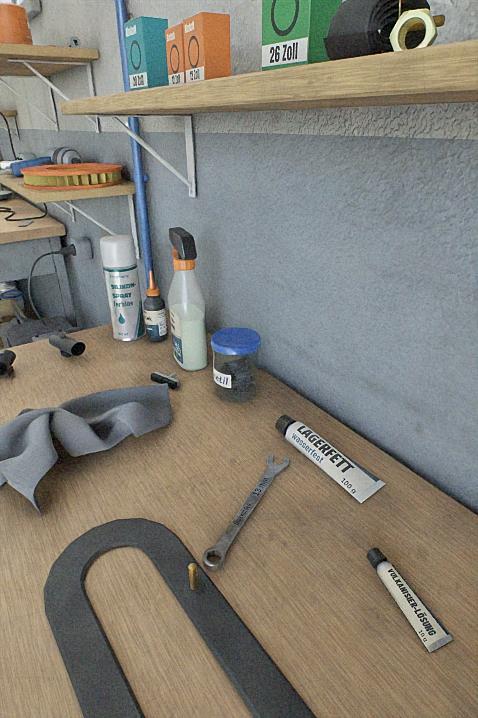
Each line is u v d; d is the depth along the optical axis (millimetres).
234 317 854
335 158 545
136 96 502
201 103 399
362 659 364
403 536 470
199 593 410
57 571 433
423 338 508
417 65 228
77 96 1261
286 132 604
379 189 505
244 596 413
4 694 345
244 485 538
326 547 459
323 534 473
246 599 410
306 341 687
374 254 534
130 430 614
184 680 352
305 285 654
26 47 971
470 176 418
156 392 669
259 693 339
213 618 390
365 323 576
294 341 713
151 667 360
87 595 416
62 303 1881
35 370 796
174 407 687
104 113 651
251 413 670
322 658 365
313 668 358
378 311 552
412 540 465
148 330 882
